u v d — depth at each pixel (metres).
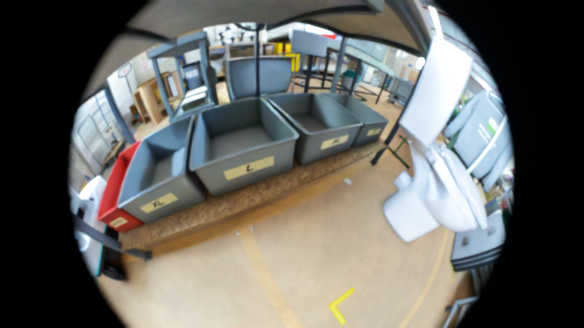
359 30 0.396
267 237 0.519
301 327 0.276
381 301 0.320
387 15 0.129
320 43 0.843
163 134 0.417
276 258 0.465
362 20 0.255
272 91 1.247
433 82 0.167
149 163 0.387
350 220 0.594
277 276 0.418
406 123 0.327
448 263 0.330
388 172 0.844
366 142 0.679
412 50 0.270
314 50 0.895
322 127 0.731
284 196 0.654
